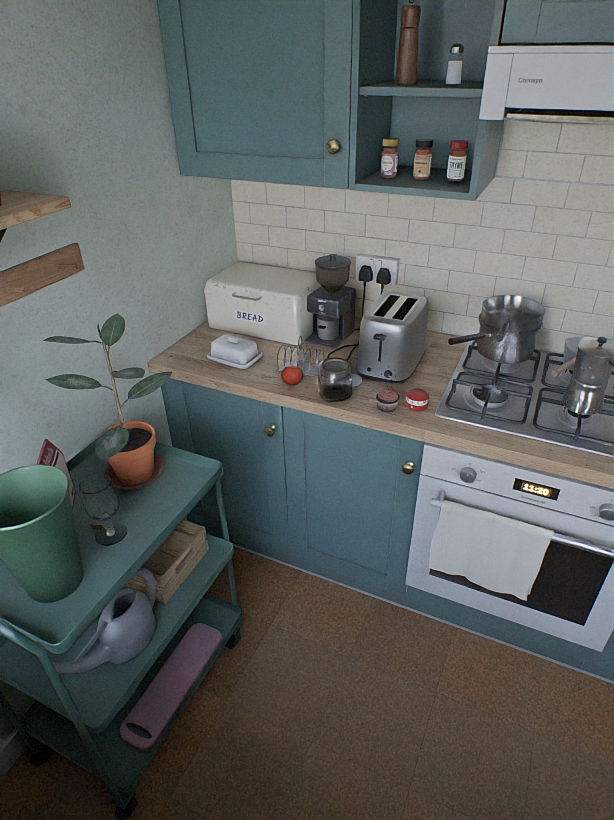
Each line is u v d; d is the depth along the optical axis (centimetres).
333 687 178.0
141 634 137.0
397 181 147.3
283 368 161.4
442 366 171.3
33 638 105.3
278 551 217.7
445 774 156.0
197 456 150.3
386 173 148.6
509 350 159.4
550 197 155.4
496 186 159.9
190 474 148.0
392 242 182.2
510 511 145.6
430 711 171.0
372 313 159.4
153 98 152.9
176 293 182.8
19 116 118.1
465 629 194.0
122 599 142.3
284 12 132.1
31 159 123.1
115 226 151.1
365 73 135.5
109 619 130.5
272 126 148.1
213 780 155.8
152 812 149.3
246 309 185.2
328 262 173.4
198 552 161.7
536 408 147.2
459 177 143.7
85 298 147.2
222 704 173.9
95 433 162.6
